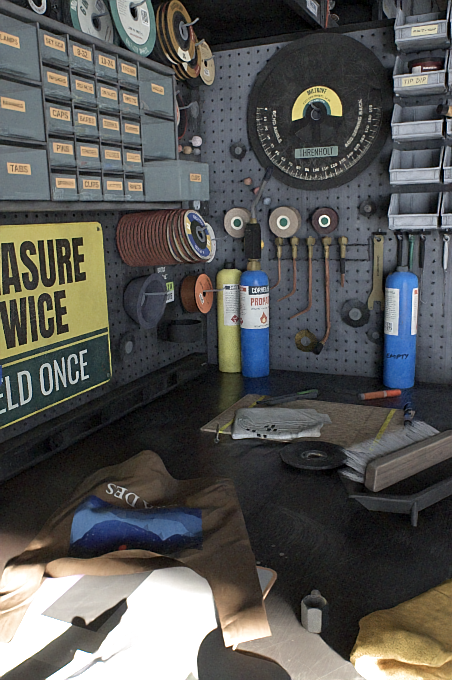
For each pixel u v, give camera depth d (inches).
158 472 35.88
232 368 63.26
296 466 39.09
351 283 59.26
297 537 31.04
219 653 22.78
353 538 30.80
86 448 43.74
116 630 24.26
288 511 33.75
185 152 58.49
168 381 56.55
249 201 61.89
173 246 47.73
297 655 22.79
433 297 56.36
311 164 57.83
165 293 51.21
